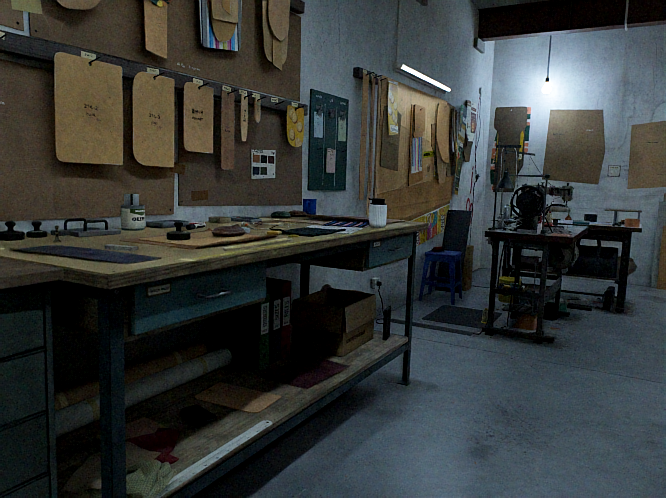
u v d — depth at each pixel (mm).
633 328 4281
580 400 2812
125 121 2113
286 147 3068
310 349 2652
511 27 5922
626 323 4431
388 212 4353
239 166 2728
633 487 2013
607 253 4845
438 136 5146
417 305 4833
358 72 3653
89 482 1452
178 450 1665
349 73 3631
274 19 2756
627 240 4715
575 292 5260
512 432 2426
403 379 2994
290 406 2010
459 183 5994
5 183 1738
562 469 2124
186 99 2307
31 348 1195
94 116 1934
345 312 2550
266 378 2273
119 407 1281
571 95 6370
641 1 5306
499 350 3609
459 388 2923
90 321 1338
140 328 1300
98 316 1252
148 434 1689
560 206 5258
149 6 2101
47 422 1248
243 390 2137
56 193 1892
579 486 2008
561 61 6390
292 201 3167
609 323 4414
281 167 3042
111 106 1991
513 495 1936
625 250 4730
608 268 4789
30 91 1782
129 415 1893
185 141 2322
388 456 2181
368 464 2115
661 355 3613
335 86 3488
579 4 5575
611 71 6144
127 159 2137
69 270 1226
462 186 6103
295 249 1787
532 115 6603
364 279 4114
